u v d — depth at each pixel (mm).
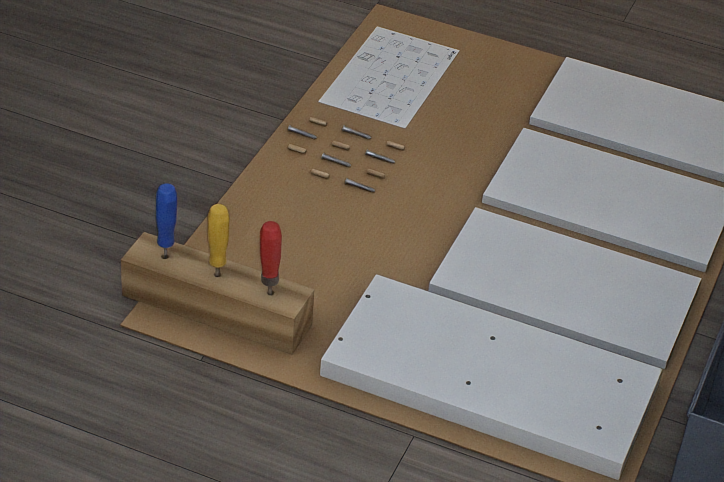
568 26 3143
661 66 3064
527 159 2798
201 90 2919
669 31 3152
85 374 2391
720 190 2769
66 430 2310
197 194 2707
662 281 2590
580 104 2925
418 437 2341
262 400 2375
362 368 2385
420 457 2314
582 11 3185
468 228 2655
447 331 2453
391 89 2949
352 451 2314
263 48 3026
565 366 2414
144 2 3113
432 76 2986
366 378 2379
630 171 2792
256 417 2350
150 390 2376
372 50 3035
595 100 2937
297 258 2600
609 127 2880
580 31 3133
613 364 2423
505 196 2721
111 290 2525
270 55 3011
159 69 2957
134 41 3017
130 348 2436
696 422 2134
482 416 2332
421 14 3142
